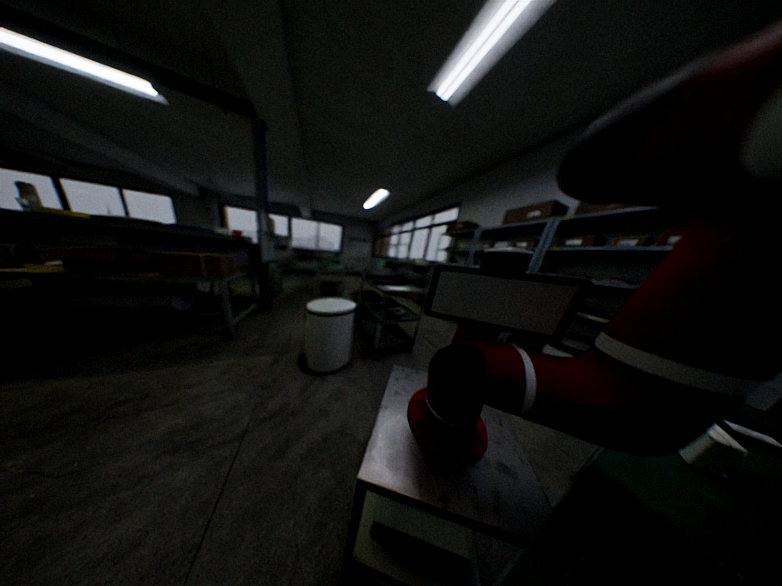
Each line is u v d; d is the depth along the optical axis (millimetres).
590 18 946
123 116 2154
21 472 590
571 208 1677
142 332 1483
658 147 99
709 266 165
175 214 4836
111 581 422
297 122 1922
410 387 541
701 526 212
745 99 72
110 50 1202
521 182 2100
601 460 277
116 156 2810
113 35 1266
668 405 178
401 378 578
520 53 1130
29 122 1995
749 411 428
